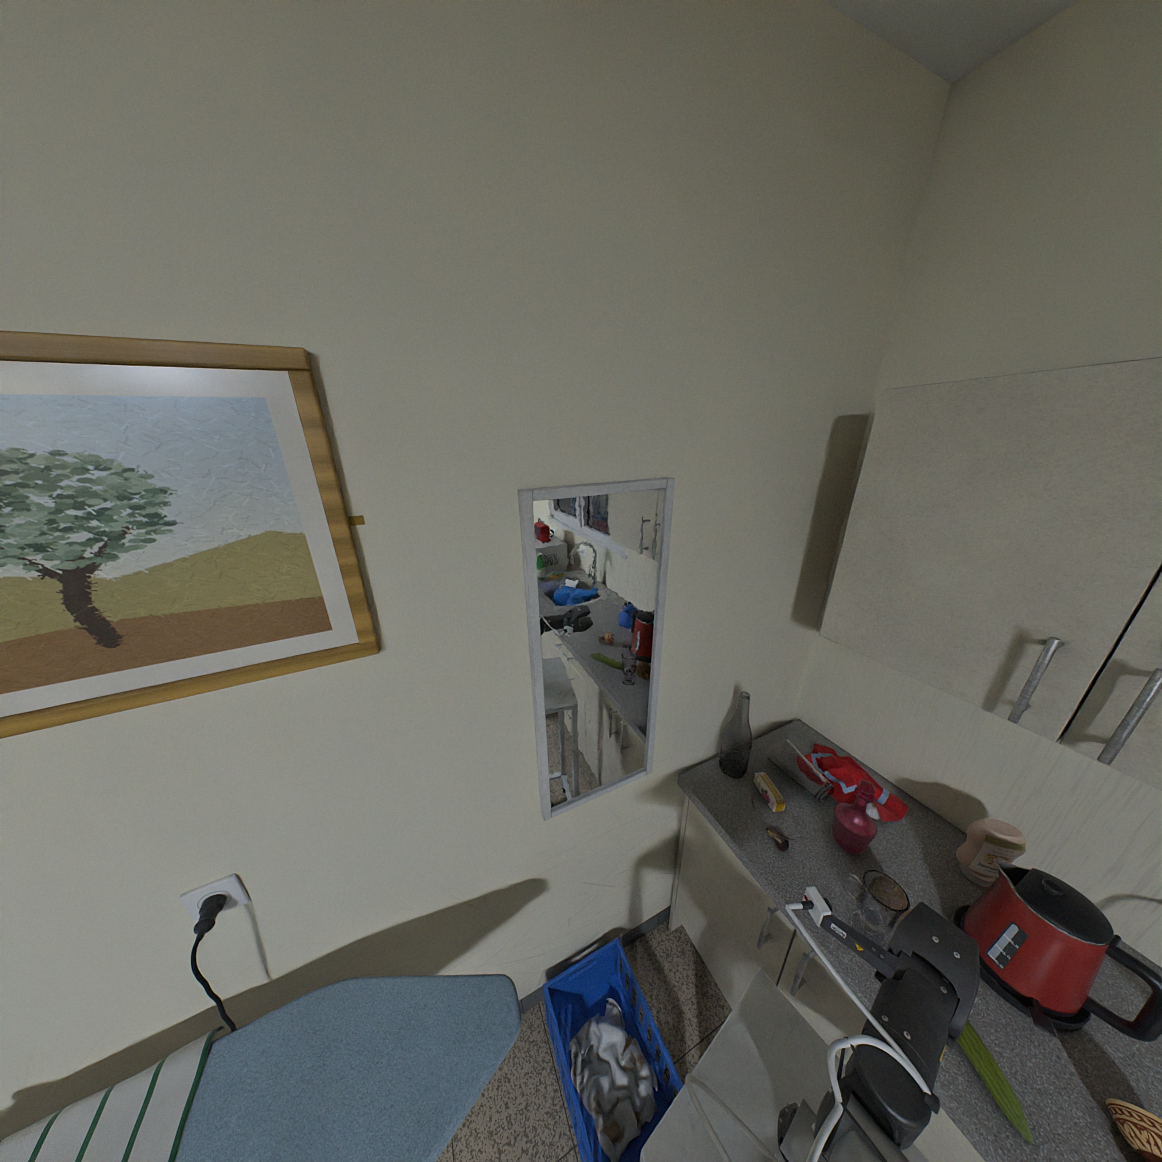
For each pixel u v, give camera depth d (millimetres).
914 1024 449
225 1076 649
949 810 1009
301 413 503
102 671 511
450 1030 692
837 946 774
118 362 423
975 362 829
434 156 493
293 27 412
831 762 1173
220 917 711
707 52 587
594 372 675
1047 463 567
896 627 787
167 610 519
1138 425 492
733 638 1100
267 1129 597
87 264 405
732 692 1189
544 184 553
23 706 489
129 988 682
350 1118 604
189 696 574
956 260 830
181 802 618
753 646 1156
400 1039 683
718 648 1086
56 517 447
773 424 895
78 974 637
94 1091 718
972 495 648
